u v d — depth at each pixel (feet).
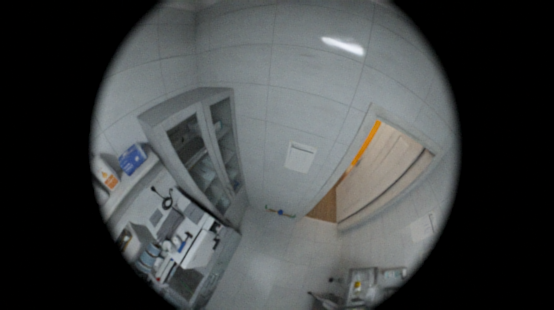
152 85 1.298
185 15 1.003
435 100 0.724
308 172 3.131
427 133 1.135
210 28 1.471
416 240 1.004
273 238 5.078
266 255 4.307
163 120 1.050
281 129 2.599
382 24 0.636
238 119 2.836
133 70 0.754
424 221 1.063
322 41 1.271
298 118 2.299
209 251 1.986
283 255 4.365
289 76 1.842
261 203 5.702
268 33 1.419
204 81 2.420
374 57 1.073
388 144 3.446
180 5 0.701
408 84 0.981
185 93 2.048
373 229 3.131
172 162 1.329
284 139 2.738
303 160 2.924
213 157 2.365
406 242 1.310
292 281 3.238
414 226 1.337
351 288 1.445
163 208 1.860
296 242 4.954
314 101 1.974
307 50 1.452
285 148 2.893
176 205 2.075
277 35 1.412
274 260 4.126
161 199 2.055
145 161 1.269
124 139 0.988
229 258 3.434
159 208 1.829
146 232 1.363
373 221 3.385
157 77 1.330
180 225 1.745
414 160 1.987
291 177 3.507
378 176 3.691
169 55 1.331
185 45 1.543
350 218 4.693
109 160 0.671
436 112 0.805
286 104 2.202
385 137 3.719
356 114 1.794
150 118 1.077
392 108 1.389
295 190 3.881
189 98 1.707
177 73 1.759
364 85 1.436
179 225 1.736
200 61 2.070
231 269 3.439
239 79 2.157
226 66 2.030
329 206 6.751
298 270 3.713
